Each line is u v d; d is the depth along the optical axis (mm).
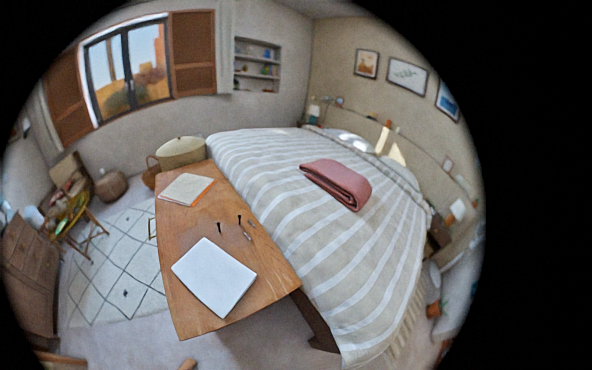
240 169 687
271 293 367
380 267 309
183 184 697
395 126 832
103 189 1135
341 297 299
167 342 540
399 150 890
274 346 553
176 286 374
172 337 565
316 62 1216
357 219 449
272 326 632
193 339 573
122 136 1243
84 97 546
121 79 1694
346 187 457
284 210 486
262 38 882
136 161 1592
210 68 1079
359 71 772
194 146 860
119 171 1305
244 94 1570
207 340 577
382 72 506
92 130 919
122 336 495
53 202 699
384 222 429
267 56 1178
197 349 536
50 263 492
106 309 579
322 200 512
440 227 453
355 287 283
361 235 397
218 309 327
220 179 734
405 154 830
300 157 783
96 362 285
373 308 229
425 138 500
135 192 1427
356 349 207
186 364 431
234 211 578
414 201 586
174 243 475
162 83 2449
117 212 1207
